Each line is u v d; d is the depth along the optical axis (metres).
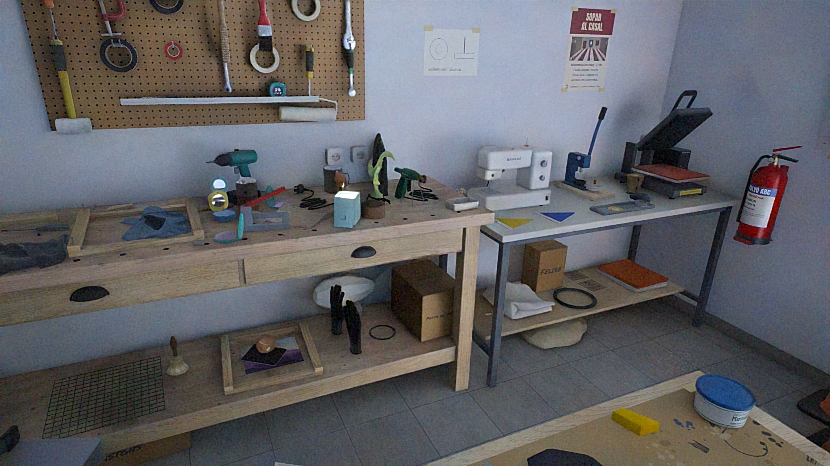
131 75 1.899
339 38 2.170
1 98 1.782
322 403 2.289
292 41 2.094
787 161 2.541
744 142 2.718
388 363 2.180
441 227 1.990
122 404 1.897
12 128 1.822
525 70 2.641
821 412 2.313
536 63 2.655
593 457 1.020
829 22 2.319
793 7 2.440
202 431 2.112
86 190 1.980
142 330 2.249
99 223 1.828
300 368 2.126
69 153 1.917
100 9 1.797
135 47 1.876
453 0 2.351
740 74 2.695
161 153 2.047
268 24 1.971
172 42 1.839
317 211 2.012
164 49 1.891
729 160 2.803
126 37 1.854
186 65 1.963
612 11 2.748
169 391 1.971
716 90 2.821
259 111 2.130
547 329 2.760
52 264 1.497
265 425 2.153
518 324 2.598
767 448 1.061
